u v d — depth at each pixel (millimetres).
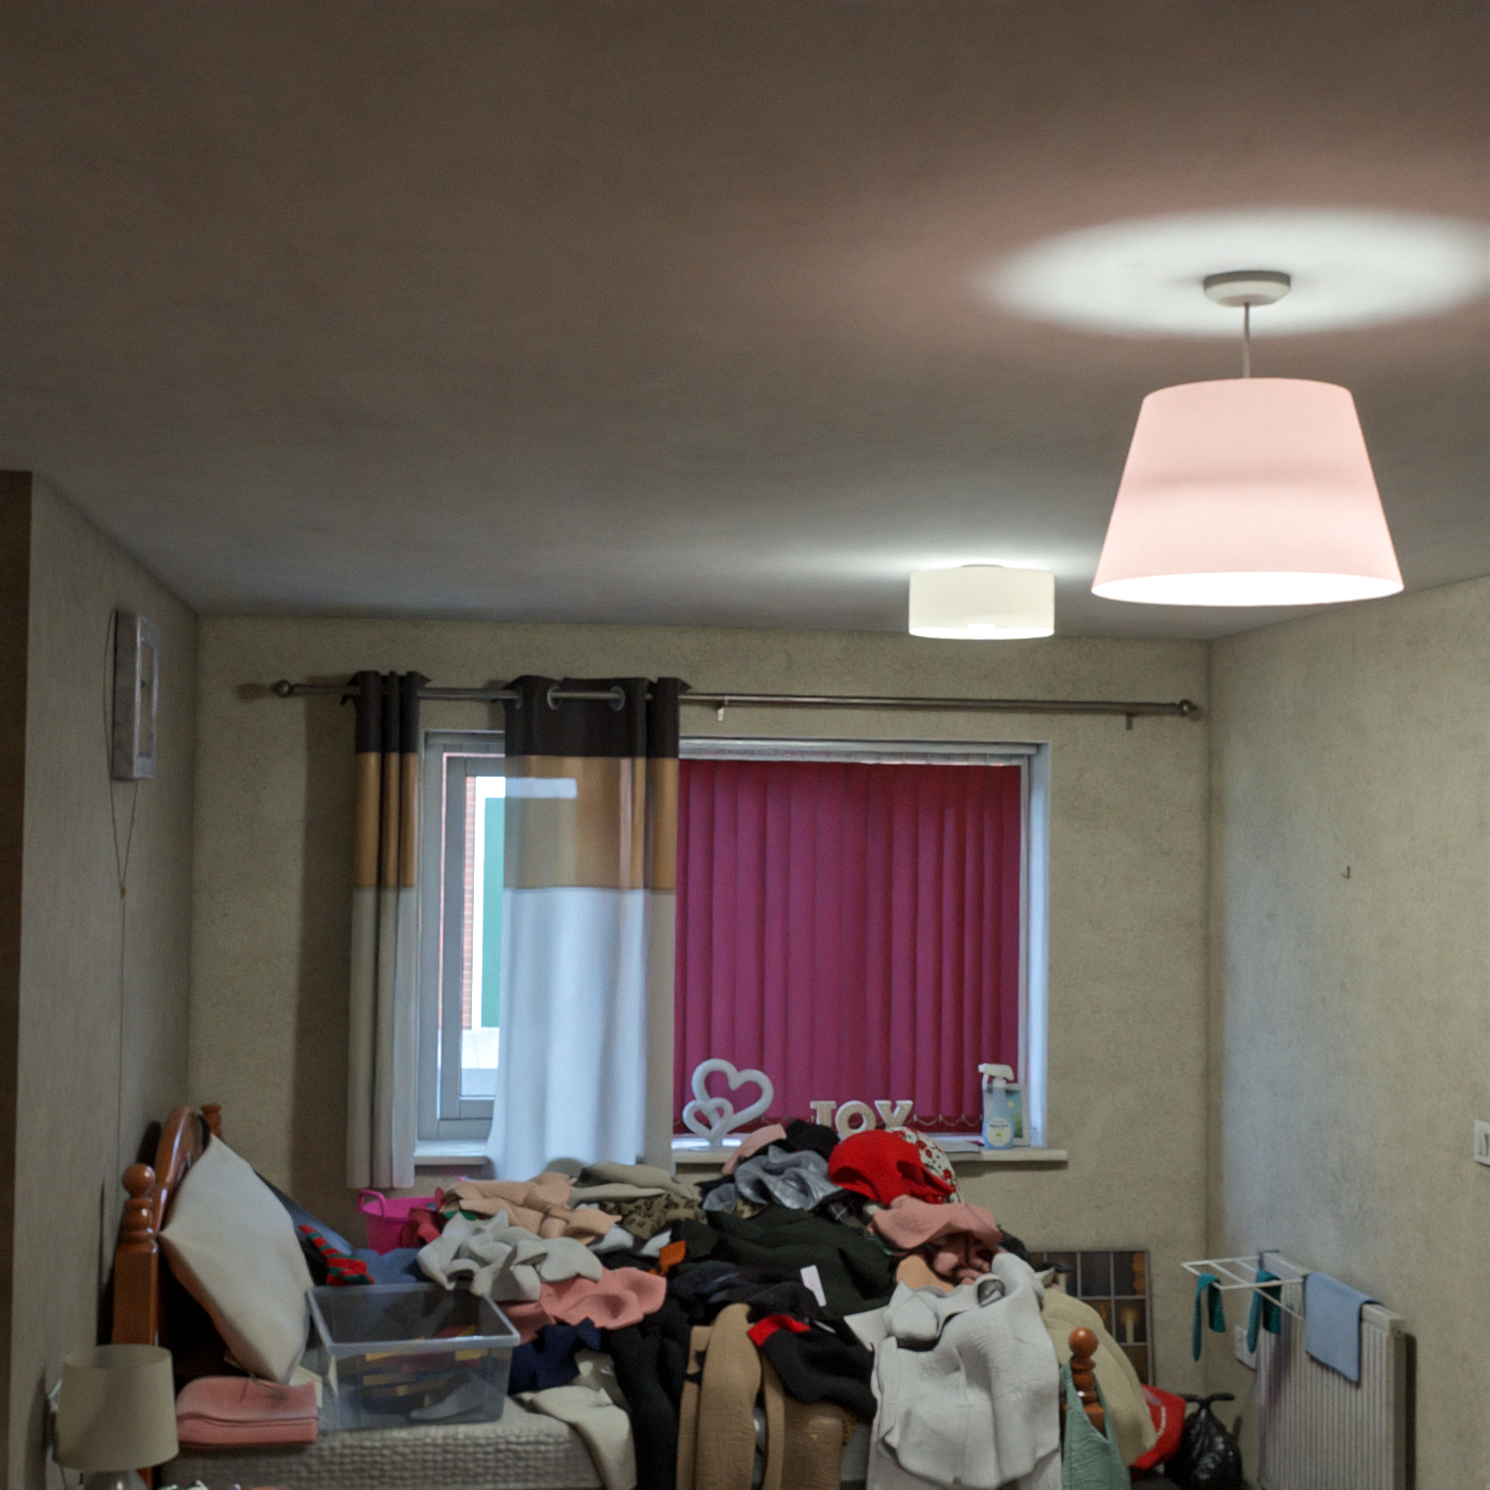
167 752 5388
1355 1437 5131
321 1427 4577
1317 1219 5546
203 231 2071
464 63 1601
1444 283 2203
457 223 2031
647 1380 4681
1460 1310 4771
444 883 6298
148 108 1713
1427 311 2322
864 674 6253
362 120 1735
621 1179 5732
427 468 3456
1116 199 1924
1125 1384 4809
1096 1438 4634
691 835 6287
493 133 1763
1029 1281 4909
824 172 1856
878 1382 4787
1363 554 2077
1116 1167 6310
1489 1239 4646
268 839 6015
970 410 2911
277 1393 4601
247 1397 4584
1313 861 5612
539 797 5964
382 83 1647
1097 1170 6302
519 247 2113
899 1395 4674
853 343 2515
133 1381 3721
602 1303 5015
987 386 2751
